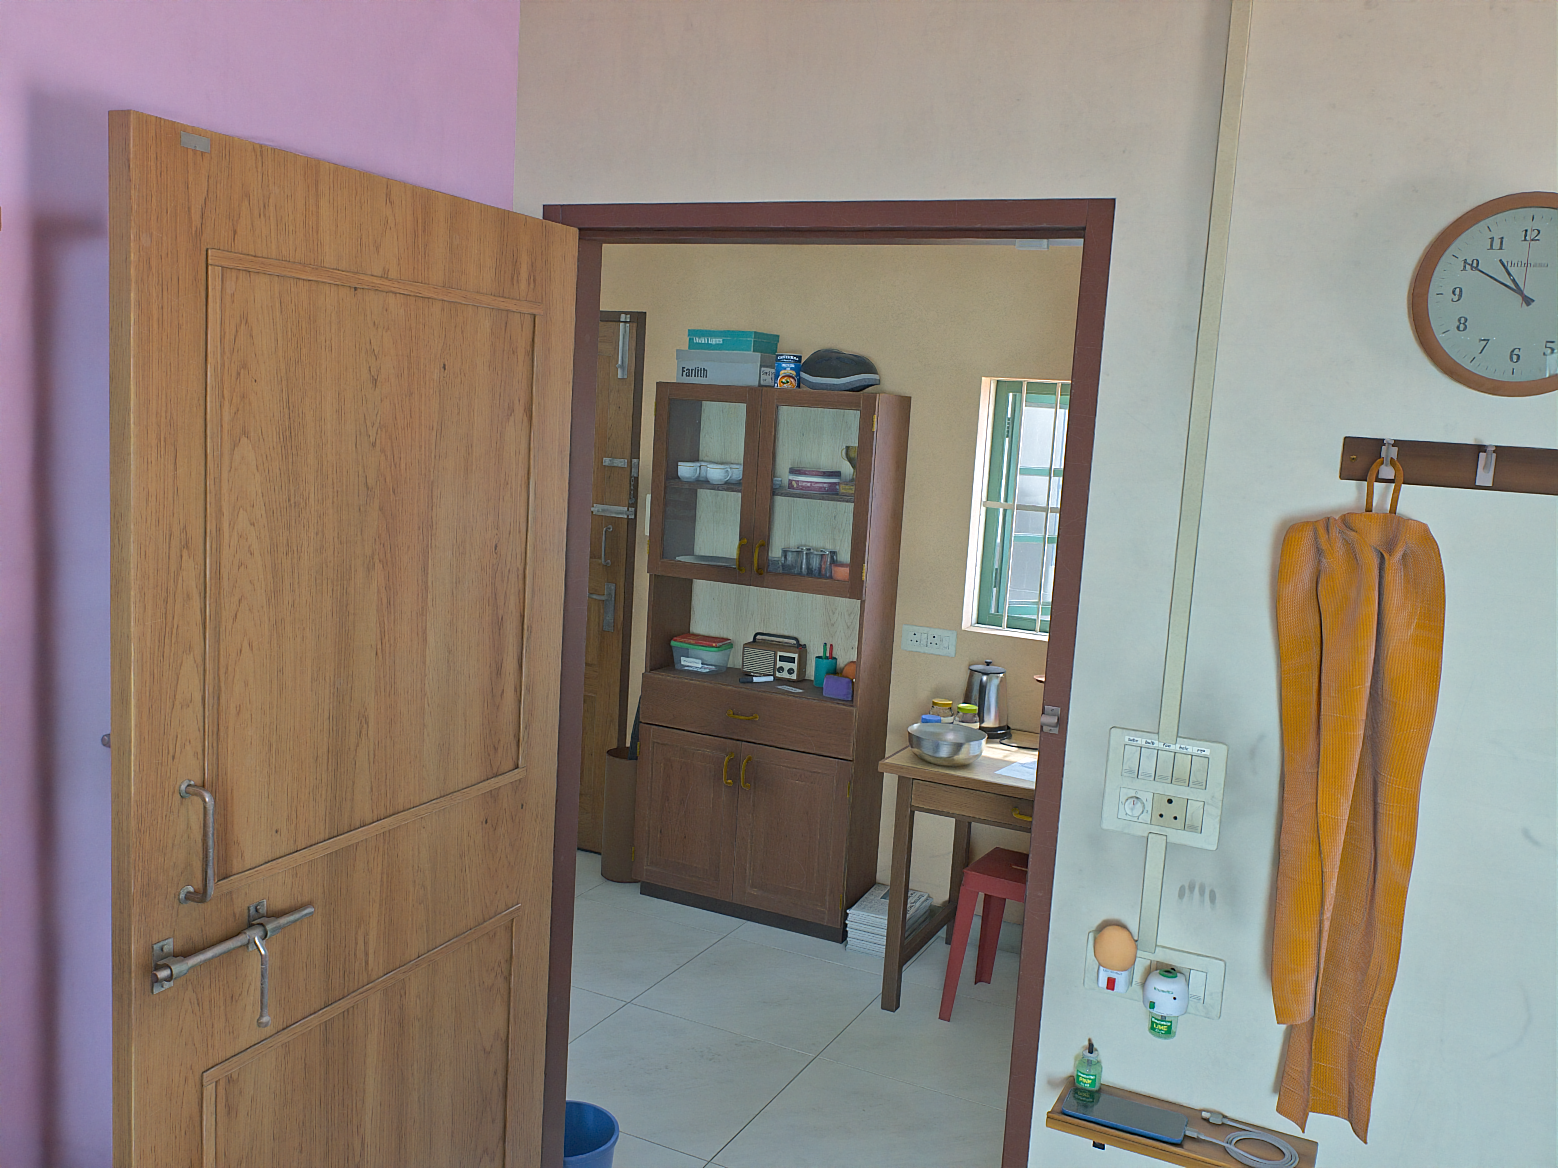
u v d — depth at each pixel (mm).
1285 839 1737
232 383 1576
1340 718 1675
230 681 1623
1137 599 1863
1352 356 1716
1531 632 1656
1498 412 1650
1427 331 1641
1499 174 1627
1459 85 1637
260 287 1599
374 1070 1955
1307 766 1723
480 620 2071
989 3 1878
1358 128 1689
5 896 1567
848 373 4277
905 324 4419
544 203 2231
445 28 2065
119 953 1543
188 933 1606
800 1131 3270
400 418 1852
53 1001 1640
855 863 4437
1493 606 1672
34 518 1547
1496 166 1627
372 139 1955
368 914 1904
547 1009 2431
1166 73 1784
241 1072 1711
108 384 1613
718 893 4569
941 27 1911
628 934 4404
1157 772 1862
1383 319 1697
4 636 1530
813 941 4441
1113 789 1894
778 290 4608
